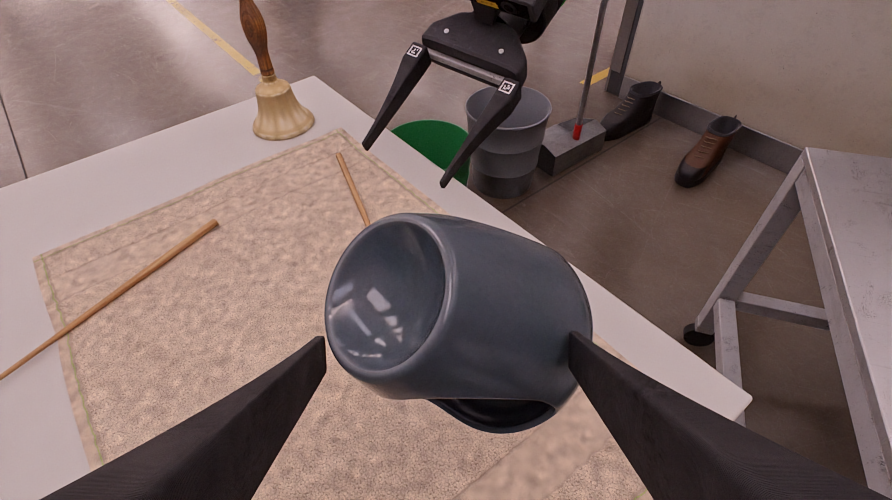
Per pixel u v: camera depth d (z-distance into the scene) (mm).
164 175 570
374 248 184
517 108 1632
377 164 563
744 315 1289
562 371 183
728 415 347
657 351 385
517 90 494
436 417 349
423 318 168
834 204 717
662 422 103
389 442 338
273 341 400
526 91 1579
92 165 590
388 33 2631
